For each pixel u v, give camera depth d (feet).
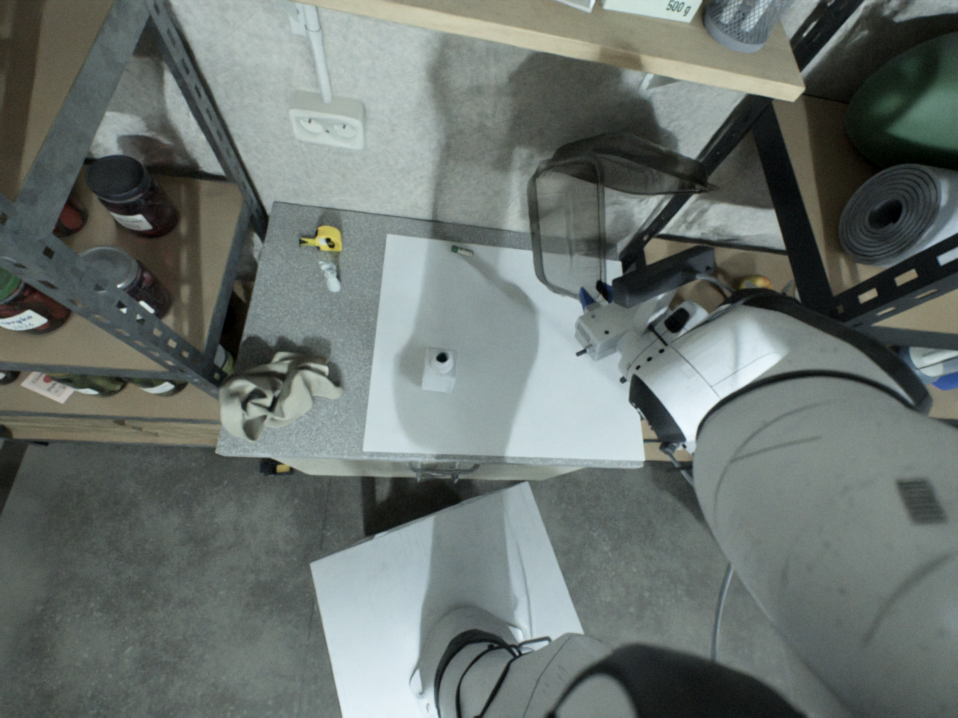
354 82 2.148
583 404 2.826
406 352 2.727
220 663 4.228
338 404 2.544
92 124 1.436
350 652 2.075
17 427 4.092
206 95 2.122
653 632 5.058
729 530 0.616
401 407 2.599
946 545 0.365
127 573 4.342
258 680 4.236
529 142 2.482
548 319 3.005
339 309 2.755
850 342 0.811
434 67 2.073
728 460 0.661
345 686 2.025
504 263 3.102
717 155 2.355
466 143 2.492
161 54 1.933
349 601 2.147
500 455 2.607
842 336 0.847
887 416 0.537
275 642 4.366
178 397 3.337
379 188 2.839
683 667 0.348
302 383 2.372
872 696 0.384
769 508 0.534
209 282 2.424
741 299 1.309
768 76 1.572
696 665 0.356
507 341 2.886
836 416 0.566
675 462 1.448
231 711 4.117
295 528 4.755
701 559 5.466
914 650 0.354
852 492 0.454
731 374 1.285
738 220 3.111
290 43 1.974
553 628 2.273
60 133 1.316
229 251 2.514
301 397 2.357
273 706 4.187
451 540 2.332
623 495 5.572
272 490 4.845
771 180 1.975
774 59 1.619
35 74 1.344
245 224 2.689
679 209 2.869
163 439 4.444
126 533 4.457
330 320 2.718
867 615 0.387
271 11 1.849
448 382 2.471
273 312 2.668
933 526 0.382
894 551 0.389
